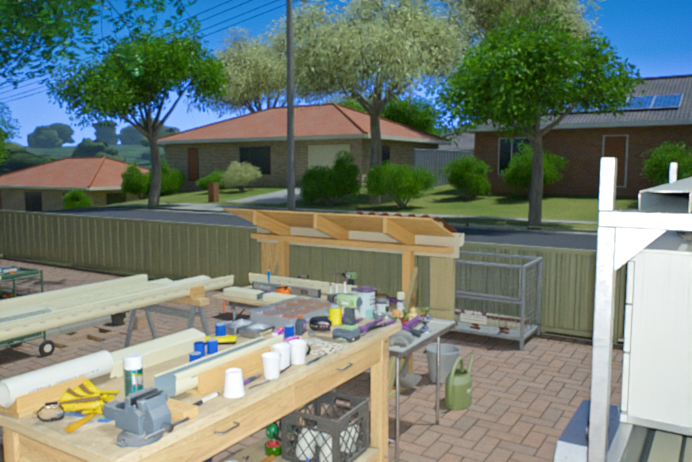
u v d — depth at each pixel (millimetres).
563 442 2282
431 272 4772
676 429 1986
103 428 1933
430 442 3788
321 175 25161
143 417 1819
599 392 1539
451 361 4785
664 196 1918
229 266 8532
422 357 5482
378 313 3973
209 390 2230
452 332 6317
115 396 2203
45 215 10734
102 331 6473
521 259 6296
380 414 3215
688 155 22123
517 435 3894
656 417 2015
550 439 3830
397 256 7097
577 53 17290
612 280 1501
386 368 3222
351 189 25556
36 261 11143
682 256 1934
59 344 5923
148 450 1822
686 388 1960
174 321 6759
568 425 2427
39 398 2076
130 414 1830
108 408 1905
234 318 4338
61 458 1978
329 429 2928
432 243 4760
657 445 2450
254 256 8268
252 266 8303
